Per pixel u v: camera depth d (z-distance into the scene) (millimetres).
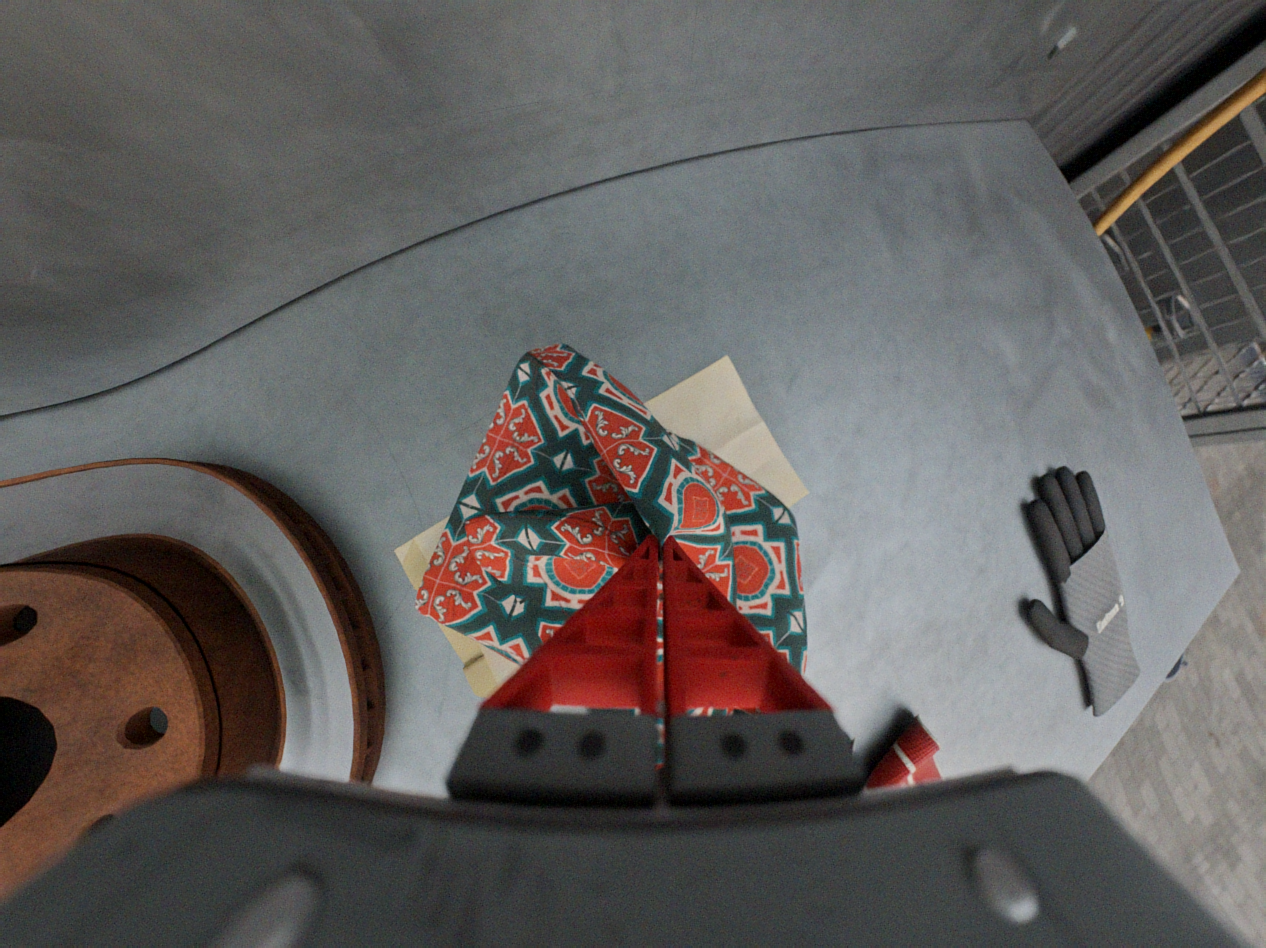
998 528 232
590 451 181
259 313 159
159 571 117
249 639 131
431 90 115
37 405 137
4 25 75
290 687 134
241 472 151
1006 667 223
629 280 202
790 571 181
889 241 240
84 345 125
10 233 96
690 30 135
